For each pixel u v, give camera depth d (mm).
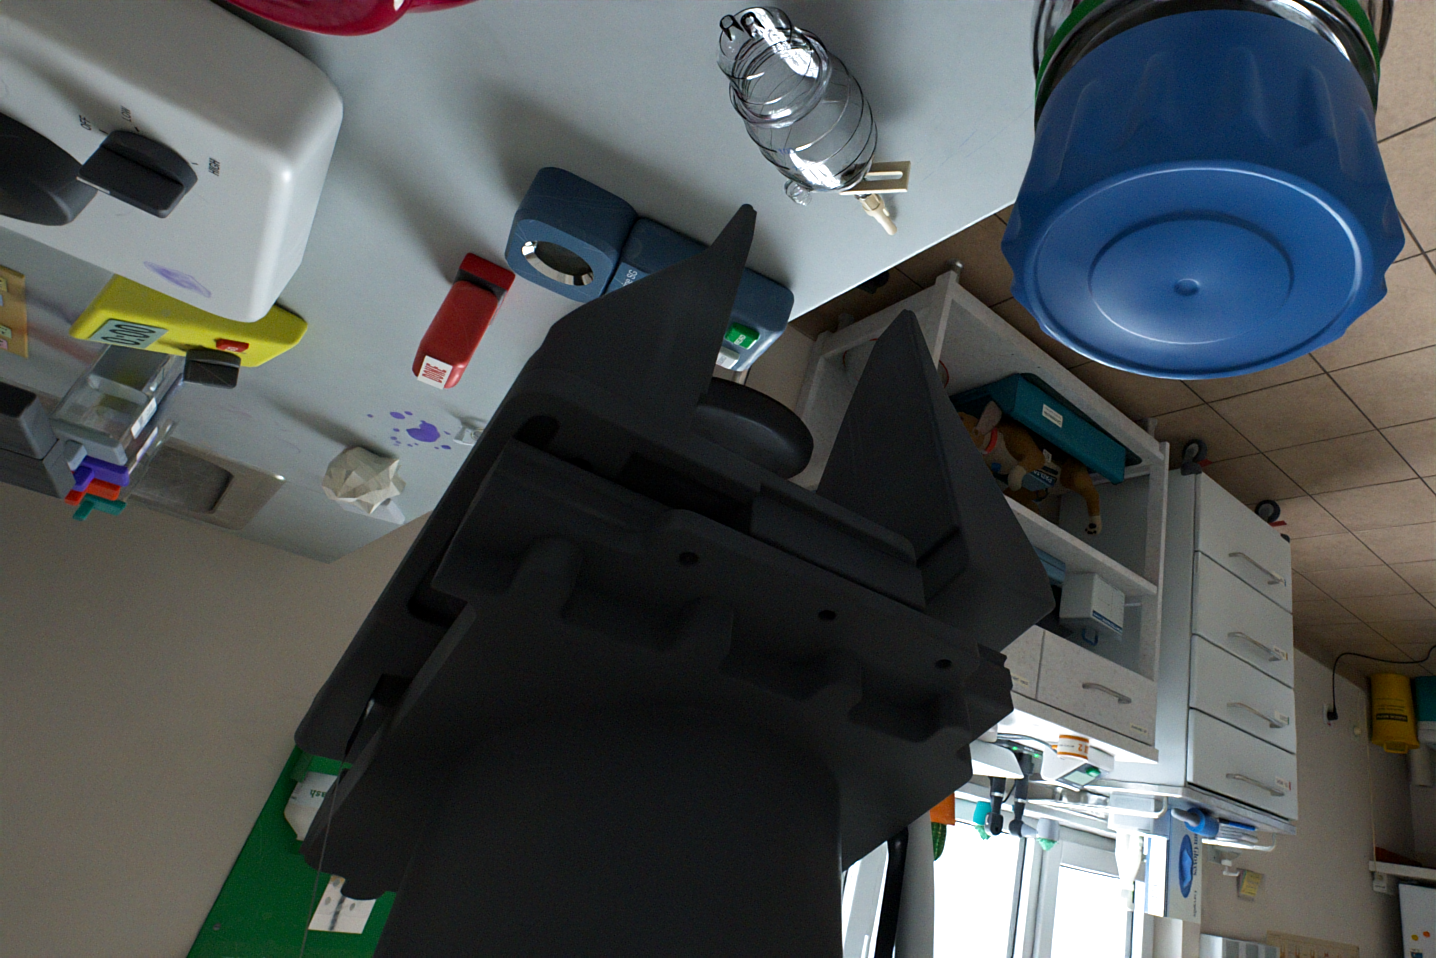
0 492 1022
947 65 263
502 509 90
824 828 111
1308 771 3333
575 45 282
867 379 187
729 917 90
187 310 462
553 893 87
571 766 98
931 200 318
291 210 326
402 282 447
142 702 1068
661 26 269
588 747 100
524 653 97
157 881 1041
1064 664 1662
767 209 340
